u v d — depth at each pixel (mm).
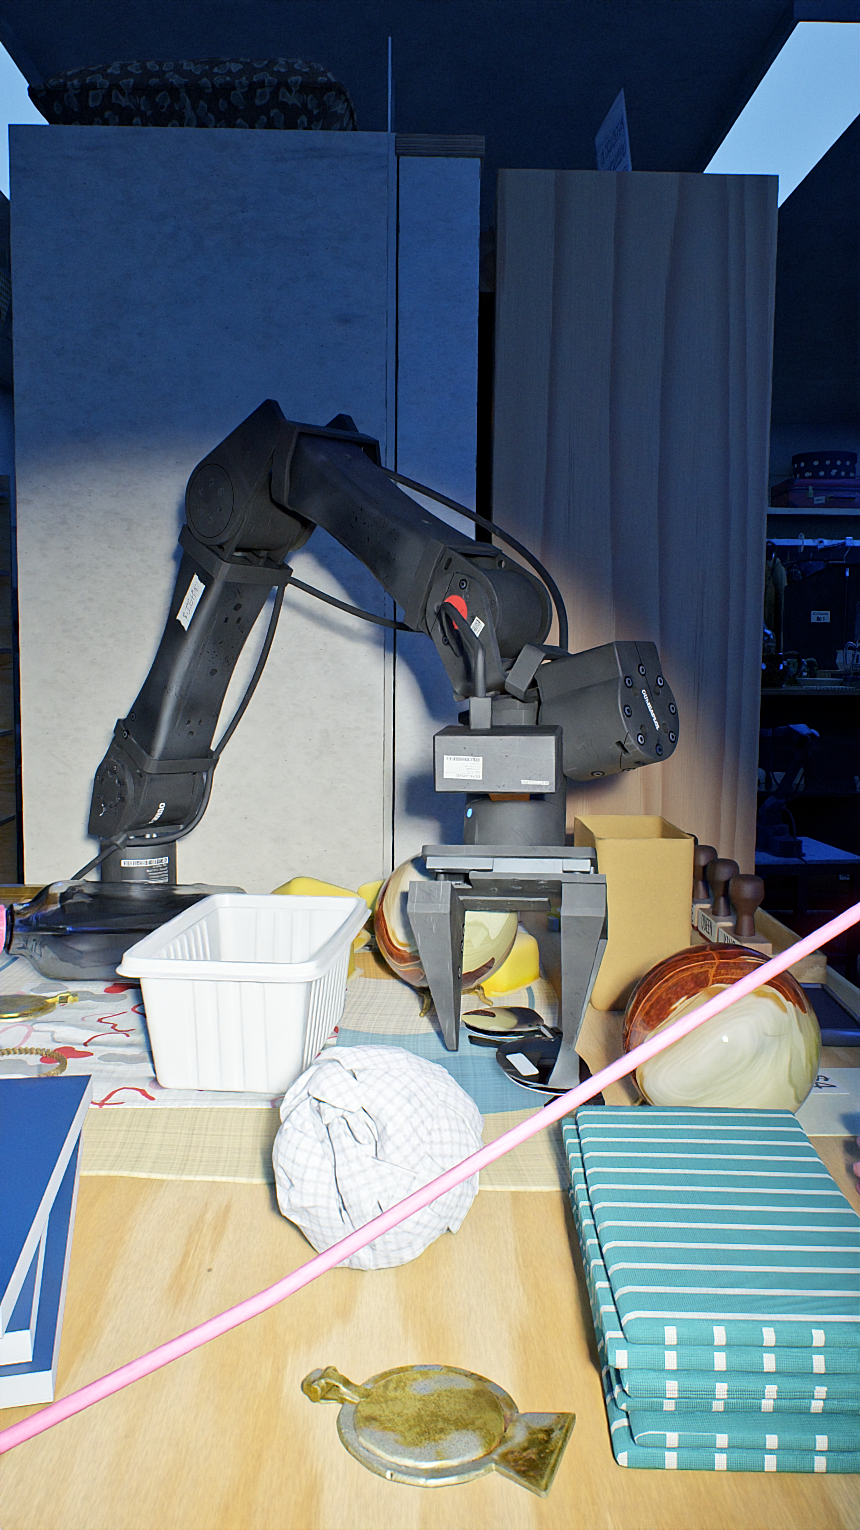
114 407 1207
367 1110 477
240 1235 517
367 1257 473
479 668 654
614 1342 375
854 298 4322
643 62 2601
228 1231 520
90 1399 154
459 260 1202
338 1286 477
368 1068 492
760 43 2514
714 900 1014
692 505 1233
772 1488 364
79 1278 481
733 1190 467
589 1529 346
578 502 1229
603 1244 427
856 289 4214
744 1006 583
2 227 3675
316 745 1245
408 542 776
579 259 1207
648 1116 539
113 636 1229
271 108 1228
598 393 1220
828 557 6740
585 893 690
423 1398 399
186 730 984
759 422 1227
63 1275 458
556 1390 411
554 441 1223
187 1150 601
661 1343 373
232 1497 358
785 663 4832
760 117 2783
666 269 1210
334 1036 776
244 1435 386
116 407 1207
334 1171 480
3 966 938
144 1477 366
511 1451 376
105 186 1187
